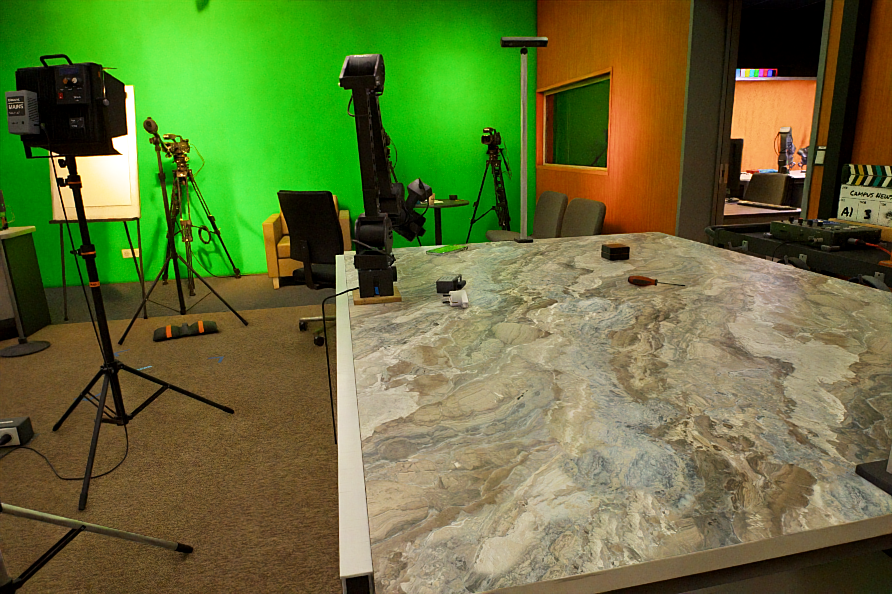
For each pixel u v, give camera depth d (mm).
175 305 4770
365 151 1337
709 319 1196
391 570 512
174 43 5233
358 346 1100
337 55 5516
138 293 5230
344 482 657
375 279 1396
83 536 1878
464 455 701
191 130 5450
